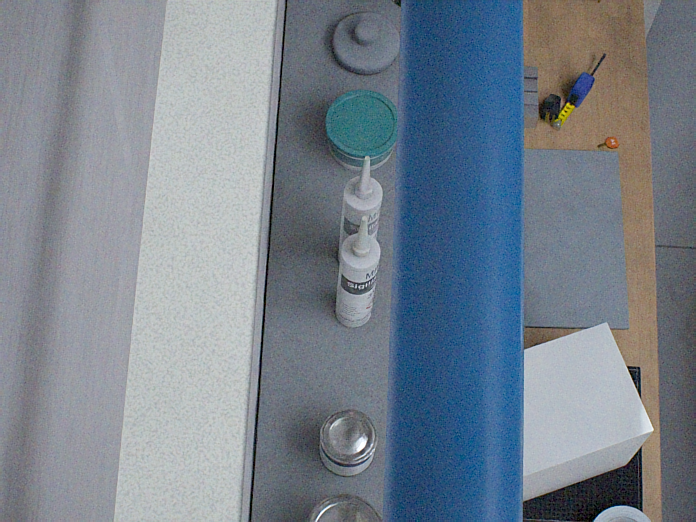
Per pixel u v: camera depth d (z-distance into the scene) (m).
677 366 3.737
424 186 0.337
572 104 2.970
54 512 0.435
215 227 1.335
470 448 0.312
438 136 0.340
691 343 3.761
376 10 2.330
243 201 1.345
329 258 2.172
